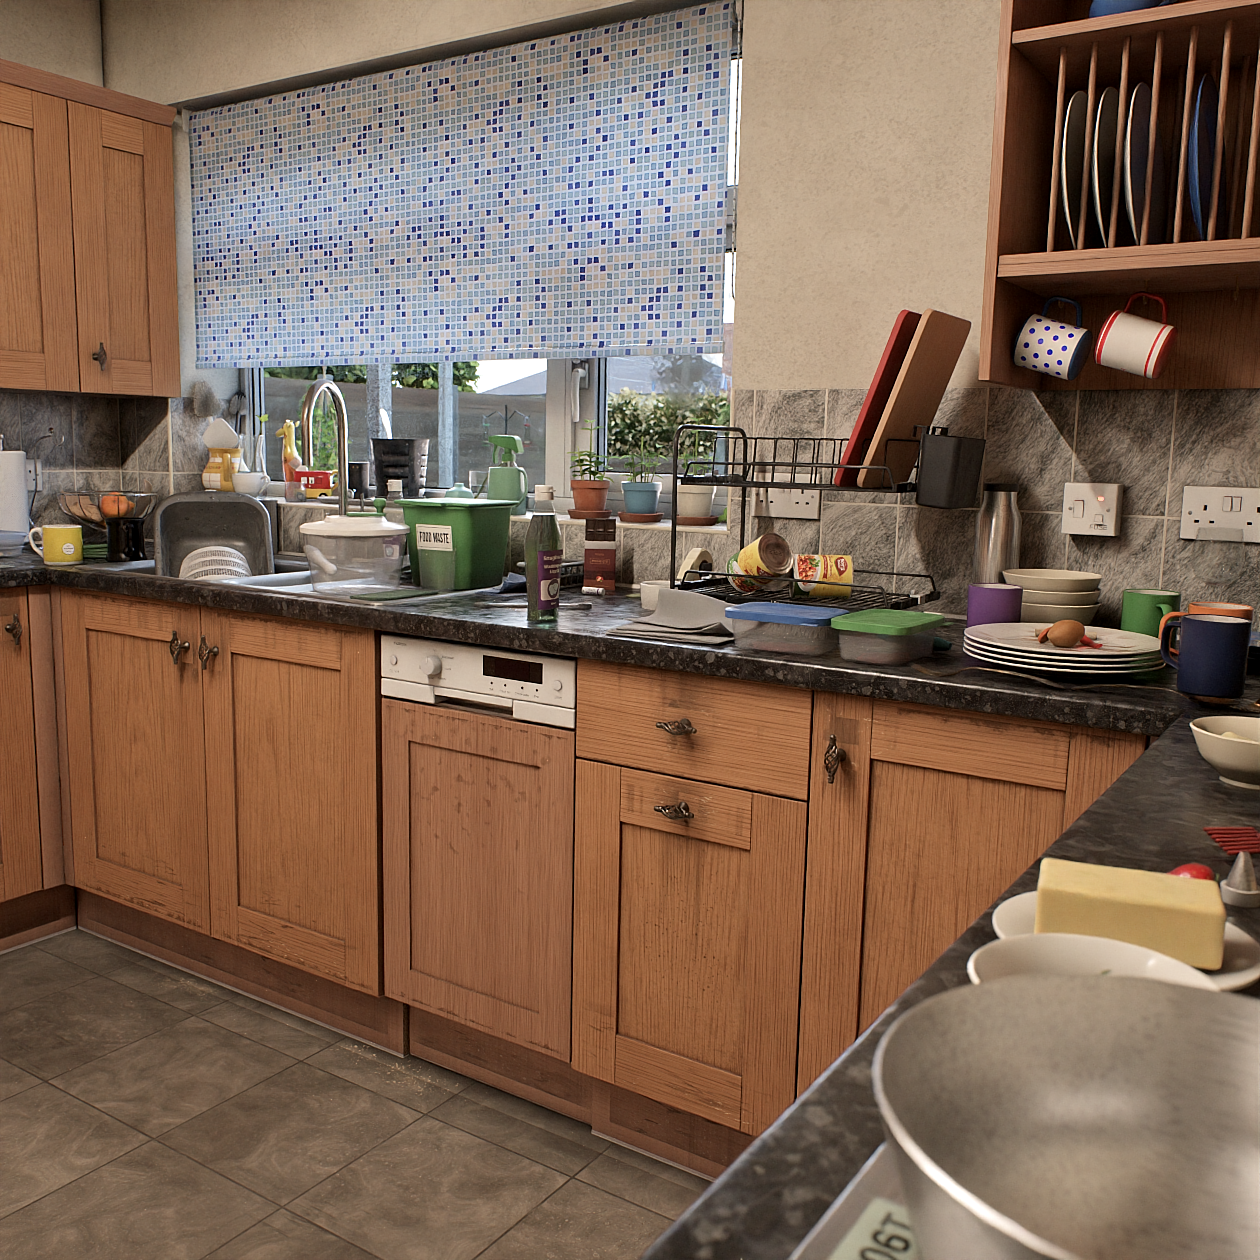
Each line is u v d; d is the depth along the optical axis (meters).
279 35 2.993
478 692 2.091
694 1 2.429
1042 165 1.945
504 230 2.727
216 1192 1.948
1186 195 1.906
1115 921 0.688
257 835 2.467
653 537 2.542
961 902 1.648
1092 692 1.530
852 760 1.707
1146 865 0.883
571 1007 2.058
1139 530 2.011
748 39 2.298
